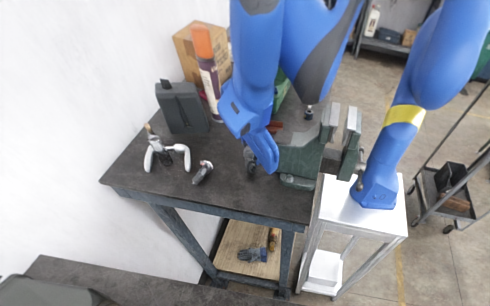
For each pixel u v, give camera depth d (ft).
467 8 0.952
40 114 1.359
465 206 5.061
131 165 1.797
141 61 2.011
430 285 5.140
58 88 1.426
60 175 1.531
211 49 1.700
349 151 1.572
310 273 3.975
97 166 1.784
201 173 1.761
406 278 5.152
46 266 1.346
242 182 1.853
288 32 0.872
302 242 5.279
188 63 2.230
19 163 1.305
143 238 2.474
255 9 0.711
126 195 1.852
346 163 1.669
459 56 1.026
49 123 1.413
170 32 2.296
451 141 8.087
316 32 0.854
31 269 1.327
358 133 1.402
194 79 2.355
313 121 2.384
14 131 1.257
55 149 1.473
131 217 2.242
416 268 5.315
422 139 7.926
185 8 2.450
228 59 2.483
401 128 1.530
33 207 1.412
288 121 2.330
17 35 1.197
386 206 2.190
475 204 6.635
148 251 2.600
